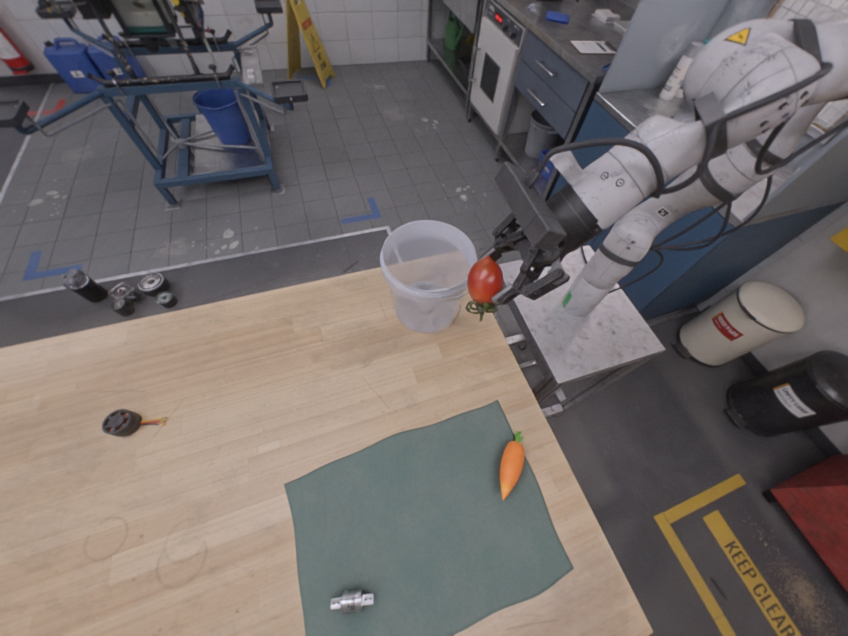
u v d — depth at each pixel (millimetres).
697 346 1756
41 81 2686
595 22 1917
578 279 888
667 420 1626
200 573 531
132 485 586
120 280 1792
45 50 2436
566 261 1078
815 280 1473
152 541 547
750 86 283
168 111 2644
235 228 2053
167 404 662
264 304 801
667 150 325
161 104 2687
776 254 1582
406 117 2882
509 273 1032
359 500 600
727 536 1381
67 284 1580
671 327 1925
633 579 1278
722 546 1360
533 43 1884
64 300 1703
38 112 2500
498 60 2230
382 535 576
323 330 777
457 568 560
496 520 601
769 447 1596
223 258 1923
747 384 1629
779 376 1475
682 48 1504
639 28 1359
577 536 600
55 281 1757
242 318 776
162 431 636
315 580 536
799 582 1317
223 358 722
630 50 1427
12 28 2418
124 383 677
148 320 754
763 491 1487
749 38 287
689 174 594
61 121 2468
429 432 671
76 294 1726
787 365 1481
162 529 557
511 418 703
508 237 454
